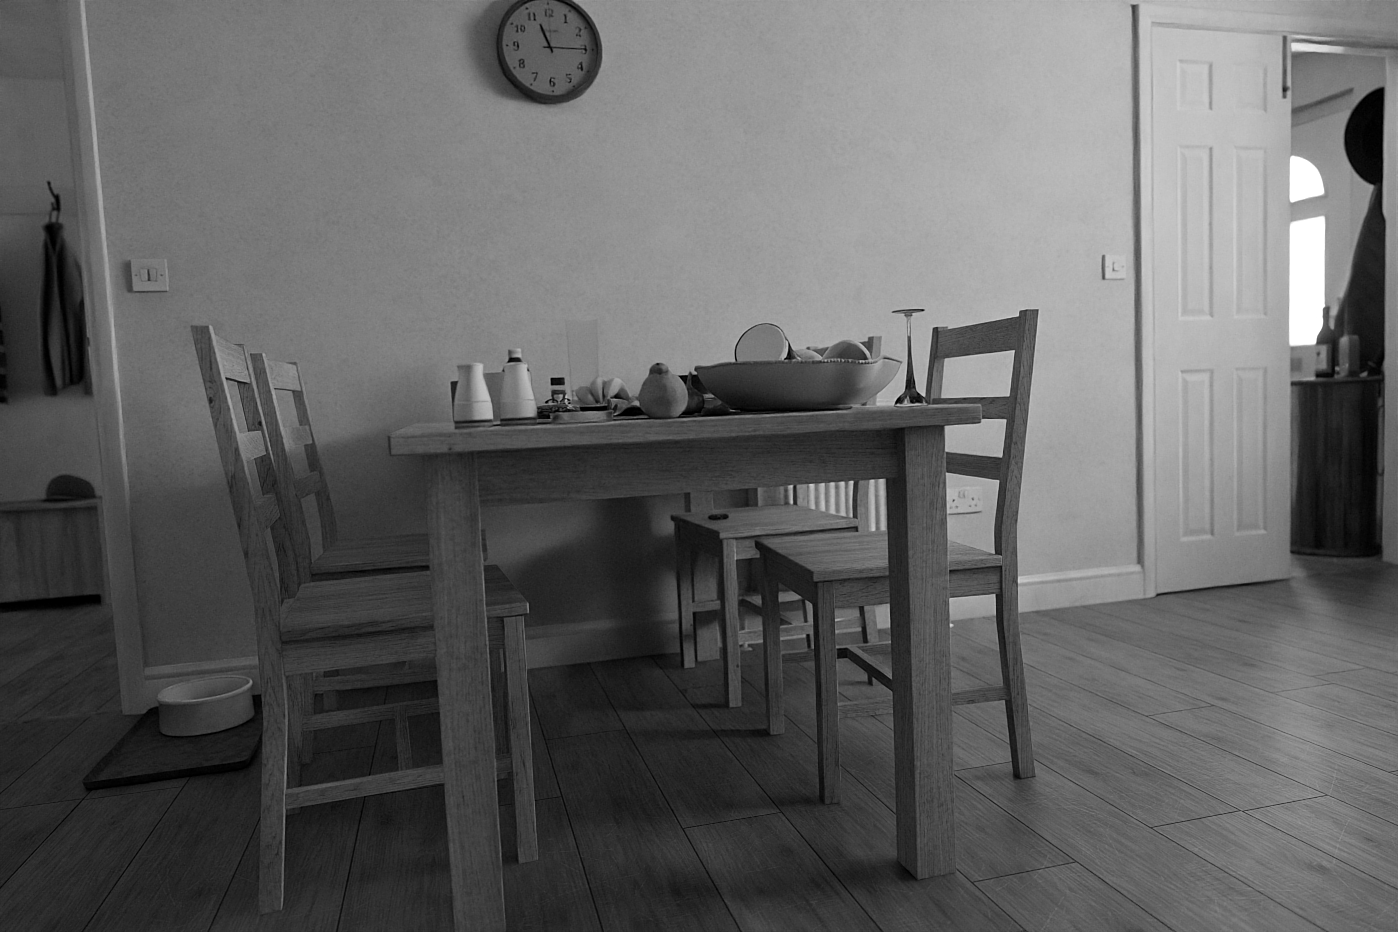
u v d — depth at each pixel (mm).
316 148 2576
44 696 2740
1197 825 1631
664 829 1708
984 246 3119
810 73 2927
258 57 2526
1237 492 3455
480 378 1283
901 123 3016
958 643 2864
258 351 2570
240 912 1486
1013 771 1882
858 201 2995
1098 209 3223
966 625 3077
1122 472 3313
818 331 2987
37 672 3015
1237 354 3409
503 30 2643
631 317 2829
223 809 1884
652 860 1594
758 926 1381
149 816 1866
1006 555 1820
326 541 2454
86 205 2428
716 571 2948
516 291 2738
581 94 2730
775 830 1684
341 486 2646
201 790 1986
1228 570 3458
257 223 2550
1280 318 3449
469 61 2665
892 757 1996
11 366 4241
